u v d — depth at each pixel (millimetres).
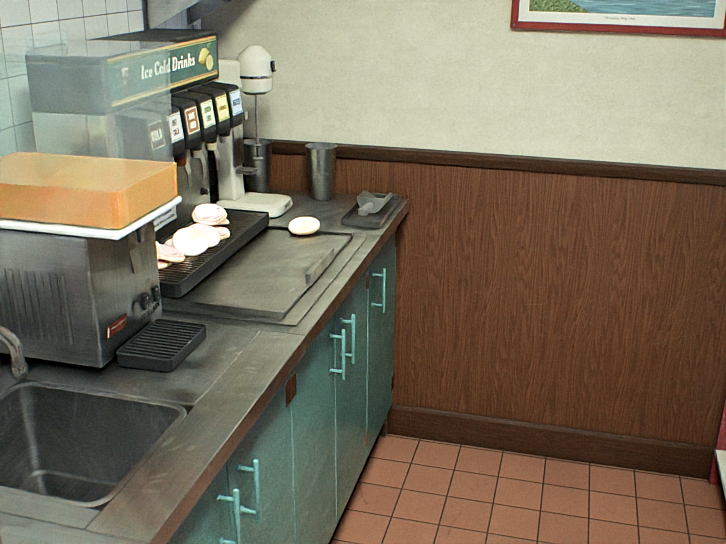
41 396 1526
